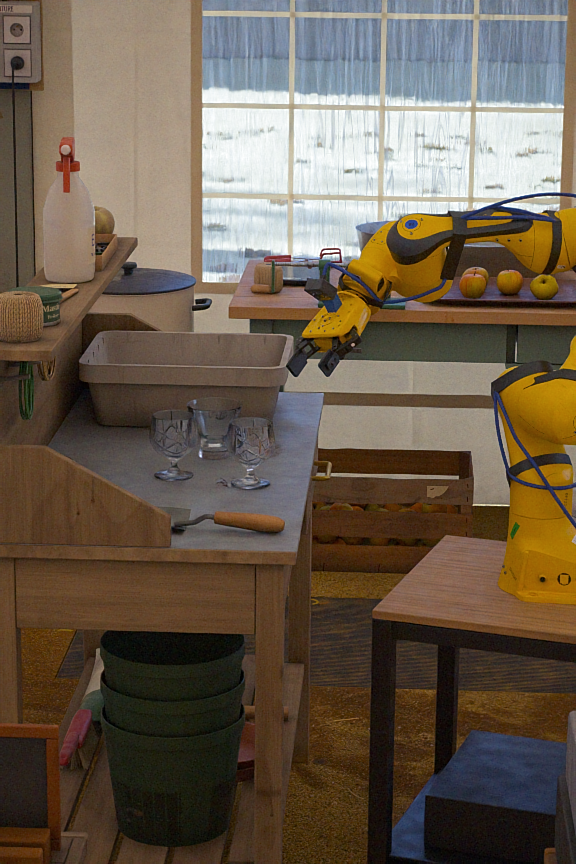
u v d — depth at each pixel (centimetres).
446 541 410.0
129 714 361.9
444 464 607.3
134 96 624.7
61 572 347.0
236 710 368.0
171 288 573.9
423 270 387.0
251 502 368.0
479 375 640.1
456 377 640.4
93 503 341.5
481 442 645.2
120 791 369.2
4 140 623.6
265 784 354.3
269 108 622.8
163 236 634.1
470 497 578.7
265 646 348.2
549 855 246.1
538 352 559.1
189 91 622.8
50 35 620.8
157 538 342.4
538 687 504.4
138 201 632.2
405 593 380.2
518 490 377.4
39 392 393.7
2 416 357.8
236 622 347.5
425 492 579.1
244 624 347.5
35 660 518.2
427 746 469.7
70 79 624.0
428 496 579.3
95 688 422.4
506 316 550.5
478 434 644.6
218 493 373.1
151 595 347.1
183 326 580.2
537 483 374.9
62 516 342.4
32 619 349.3
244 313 554.1
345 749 467.6
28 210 628.4
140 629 348.7
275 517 350.4
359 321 387.7
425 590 381.9
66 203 386.1
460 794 384.9
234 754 369.7
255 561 342.5
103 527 342.4
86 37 620.9
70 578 347.2
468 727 480.3
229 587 346.1
